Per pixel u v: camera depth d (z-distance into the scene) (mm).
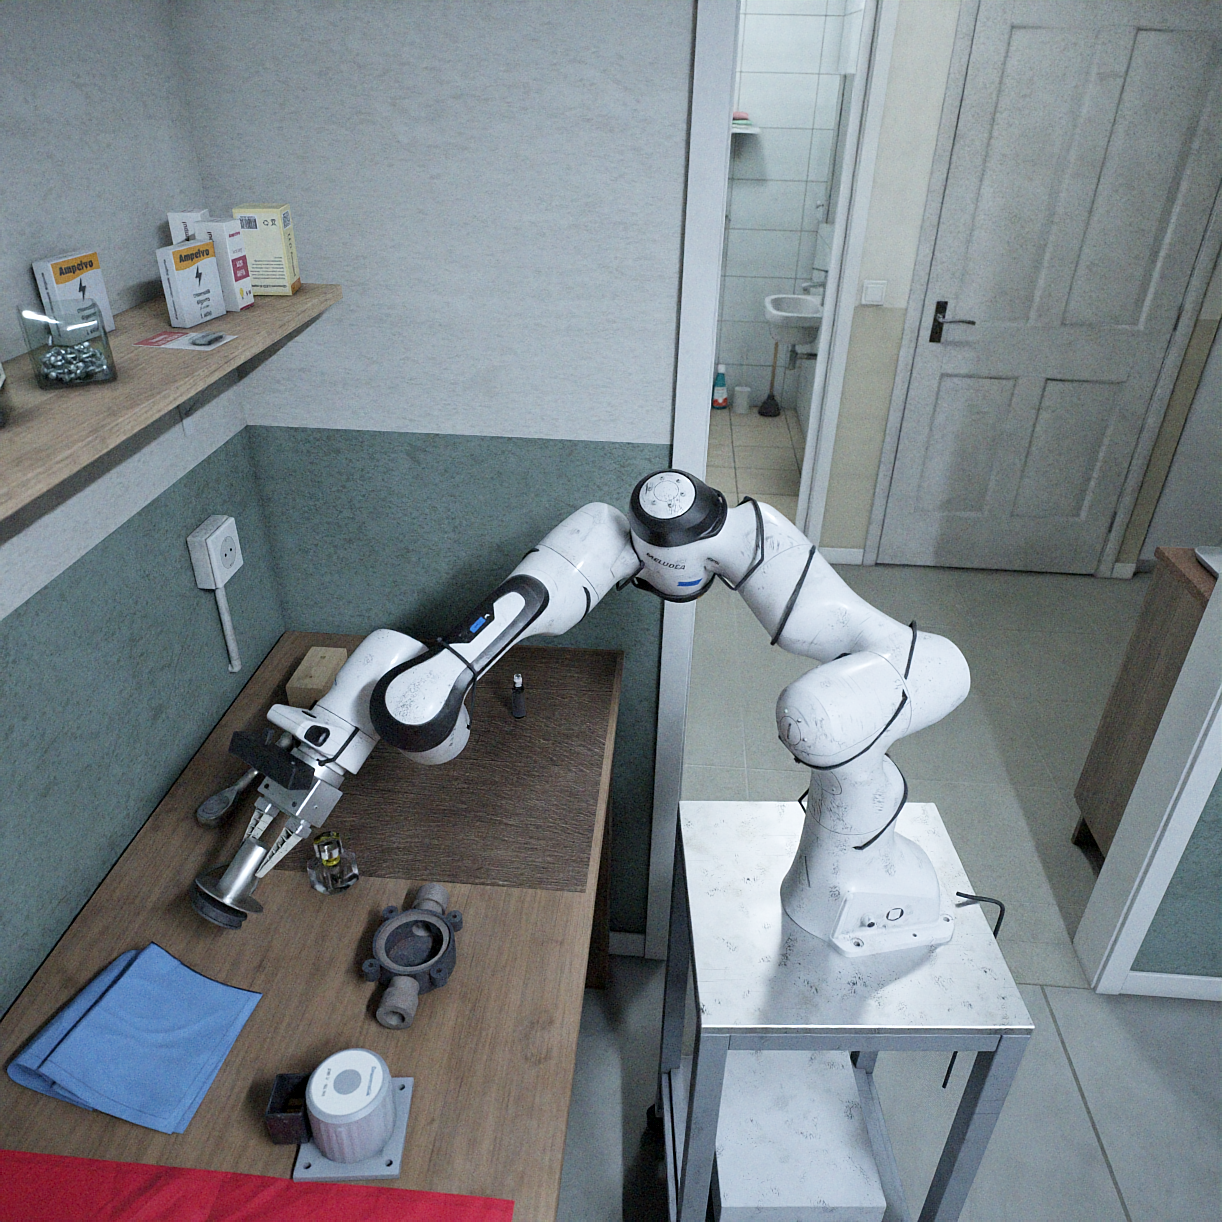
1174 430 3528
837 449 3668
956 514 3773
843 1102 1534
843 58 4608
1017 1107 1869
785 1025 1079
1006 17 2916
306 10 1263
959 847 2493
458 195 1367
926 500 3755
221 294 1186
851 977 1138
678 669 1745
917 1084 1907
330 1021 1040
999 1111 1169
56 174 1067
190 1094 960
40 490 746
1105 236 3214
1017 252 3261
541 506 1611
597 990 2085
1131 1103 1881
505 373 1497
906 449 3648
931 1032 1087
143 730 1312
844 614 1085
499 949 1129
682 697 1777
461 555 1673
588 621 1723
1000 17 2917
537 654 1692
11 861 1057
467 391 1517
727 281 5349
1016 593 3720
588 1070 1918
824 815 1123
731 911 1223
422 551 1675
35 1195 874
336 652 1577
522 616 1098
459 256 1411
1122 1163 1776
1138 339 3374
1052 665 3271
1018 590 3742
